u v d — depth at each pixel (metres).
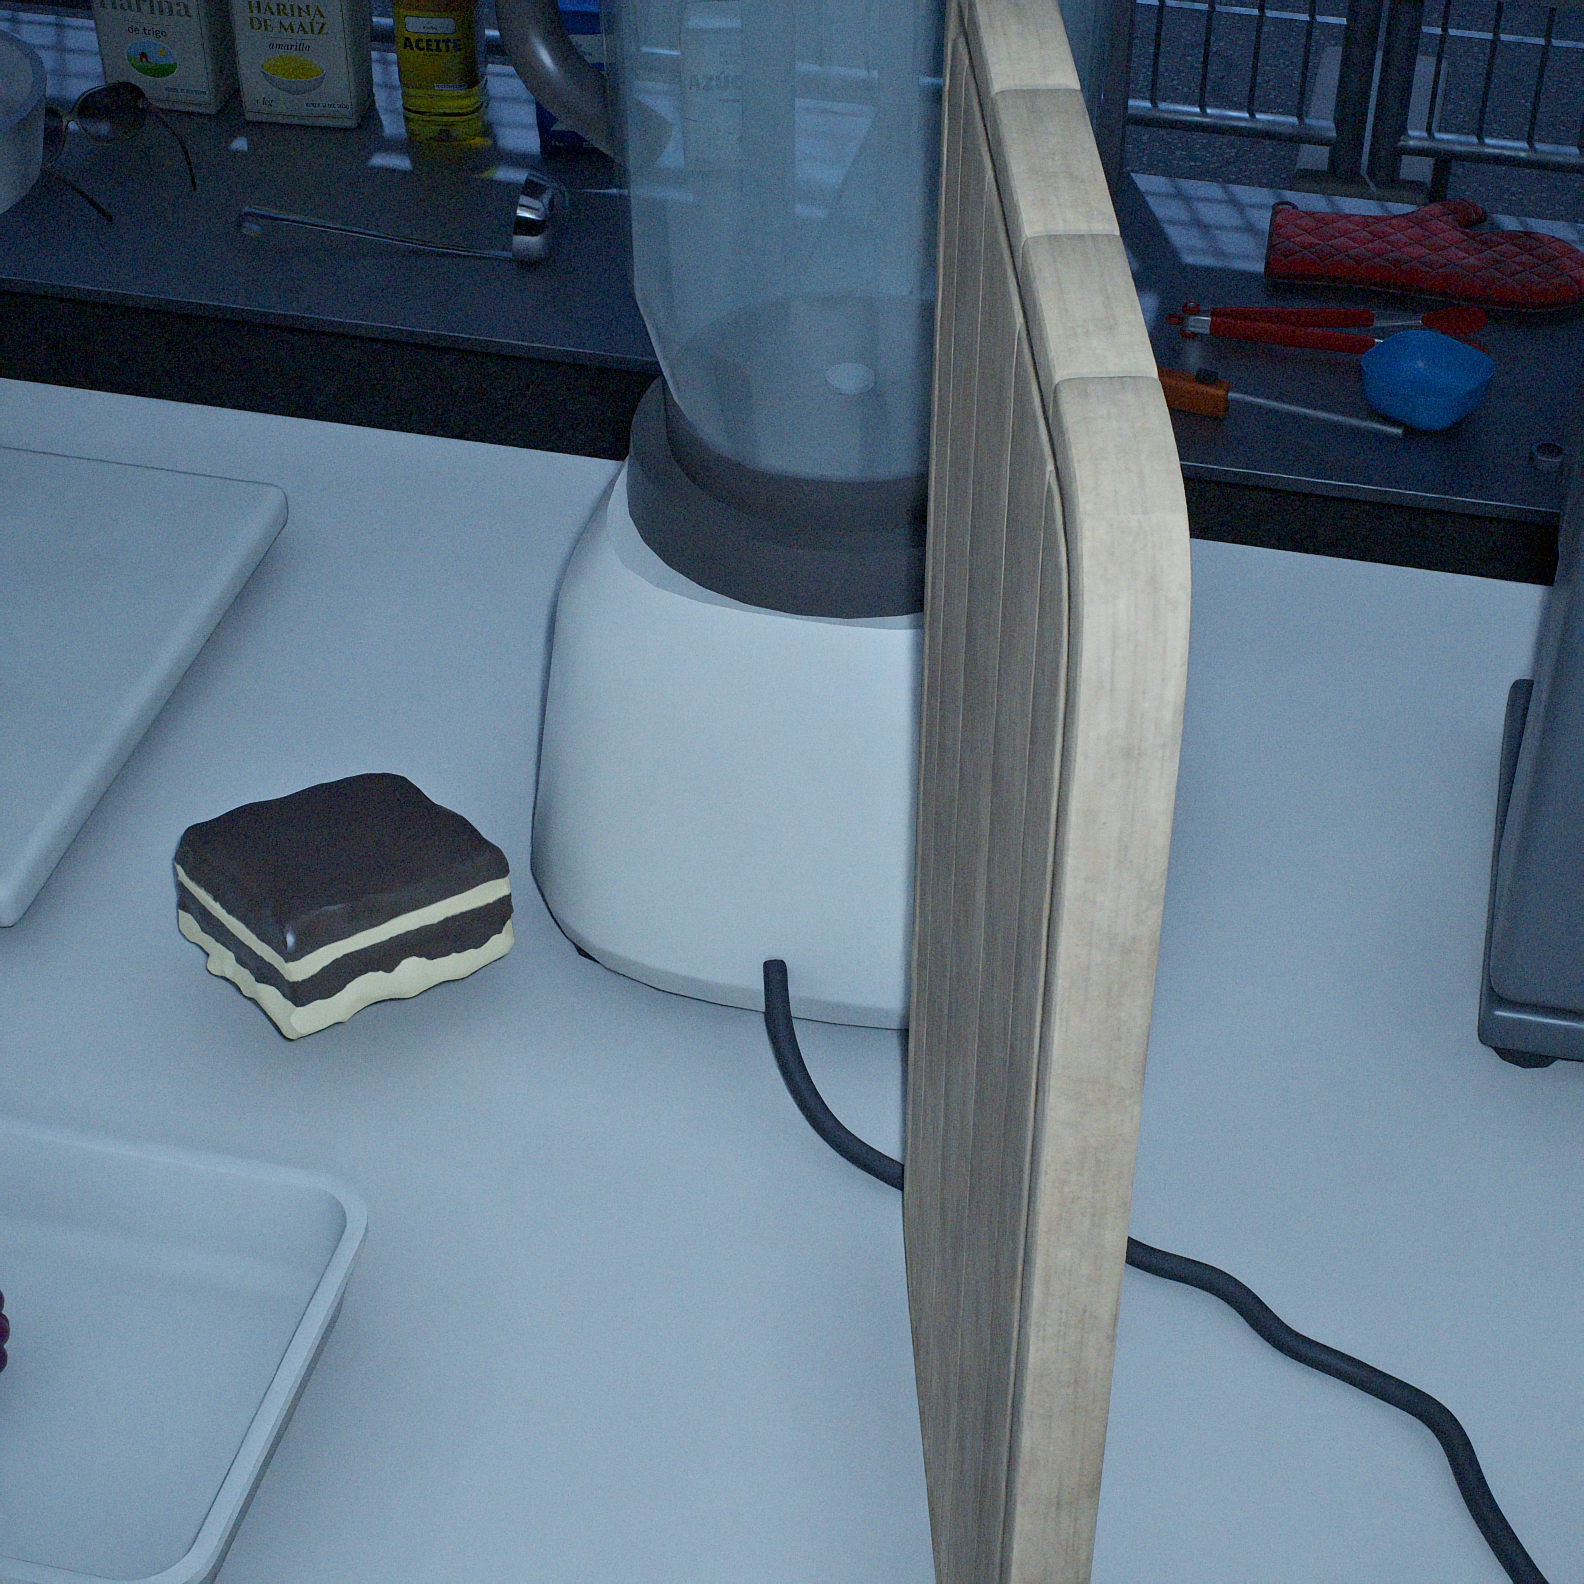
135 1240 0.786
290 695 0.984
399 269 2.590
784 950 0.834
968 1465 0.608
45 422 1.116
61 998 0.869
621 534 0.820
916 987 0.724
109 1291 0.778
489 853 0.842
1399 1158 0.820
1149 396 0.414
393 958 0.834
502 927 0.857
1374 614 1.022
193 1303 0.775
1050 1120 0.457
